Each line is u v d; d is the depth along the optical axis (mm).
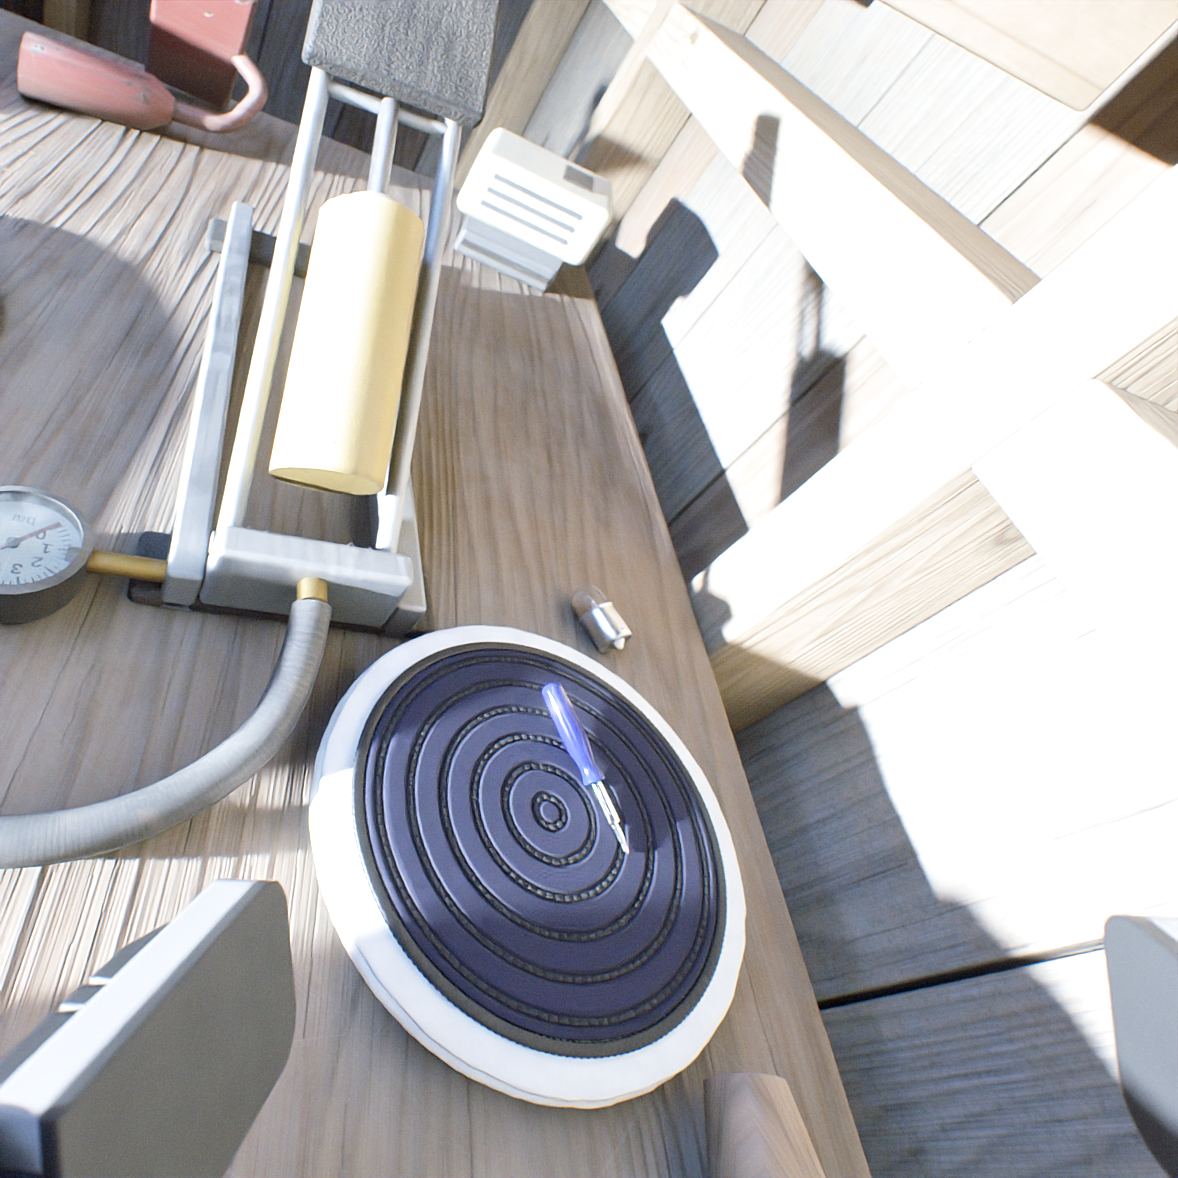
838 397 422
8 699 218
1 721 213
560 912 216
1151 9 236
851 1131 224
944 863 297
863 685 354
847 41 510
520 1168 188
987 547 296
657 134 705
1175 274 219
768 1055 230
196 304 383
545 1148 192
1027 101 365
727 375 524
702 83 535
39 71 442
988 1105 261
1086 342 236
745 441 485
